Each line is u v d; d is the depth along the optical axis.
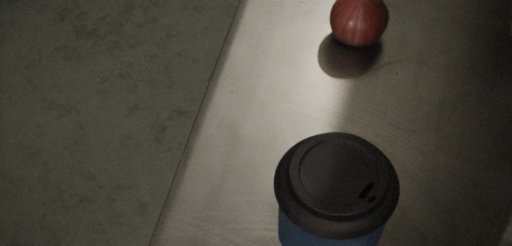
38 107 1.968
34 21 2.126
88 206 1.816
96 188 1.843
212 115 0.874
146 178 1.862
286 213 0.679
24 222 1.788
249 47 0.929
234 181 0.829
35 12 2.145
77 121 1.947
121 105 1.977
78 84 2.010
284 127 0.868
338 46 0.933
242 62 0.917
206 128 0.865
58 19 2.132
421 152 0.853
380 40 0.940
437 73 0.914
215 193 0.820
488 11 0.971
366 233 0.671
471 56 0.930
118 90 2.002
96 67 2.042
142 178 1.861
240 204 0.814
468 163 0.847
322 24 0.952
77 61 2.052
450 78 0.911
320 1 0.973
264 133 0.863
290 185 0.678
